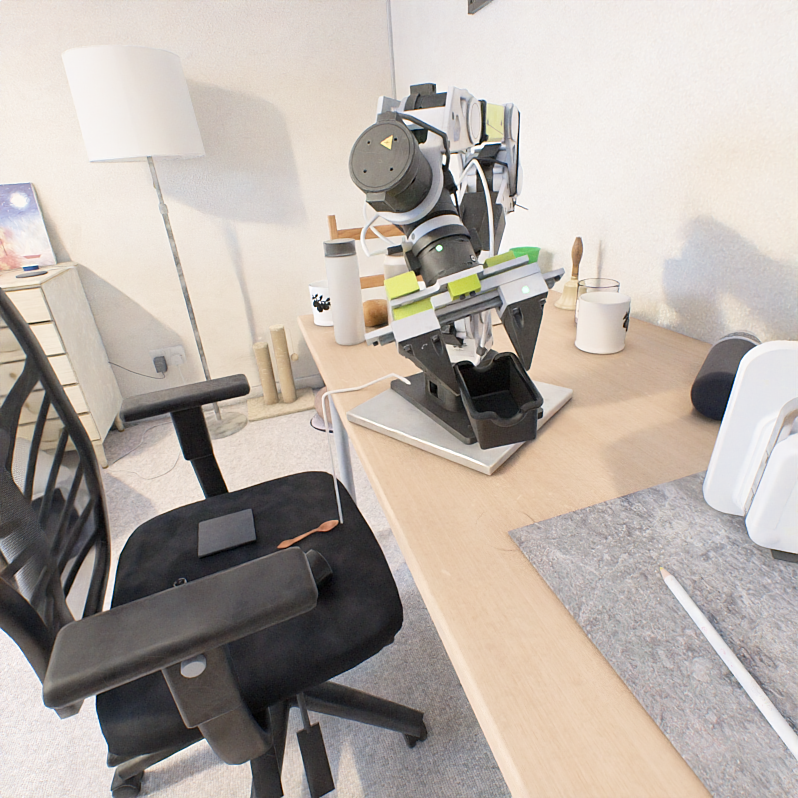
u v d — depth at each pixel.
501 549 0.433
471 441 0.572
